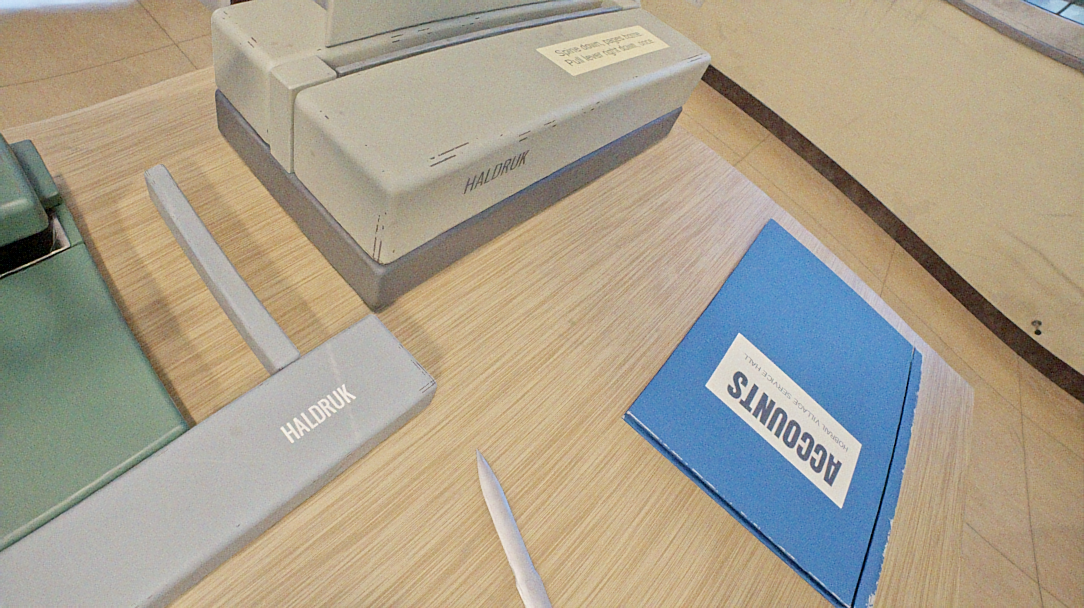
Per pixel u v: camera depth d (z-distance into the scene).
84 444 0.202
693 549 0.291
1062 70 1.546
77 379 0.217
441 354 0.325
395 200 0.253
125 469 0.205
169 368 0.266
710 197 0.513
